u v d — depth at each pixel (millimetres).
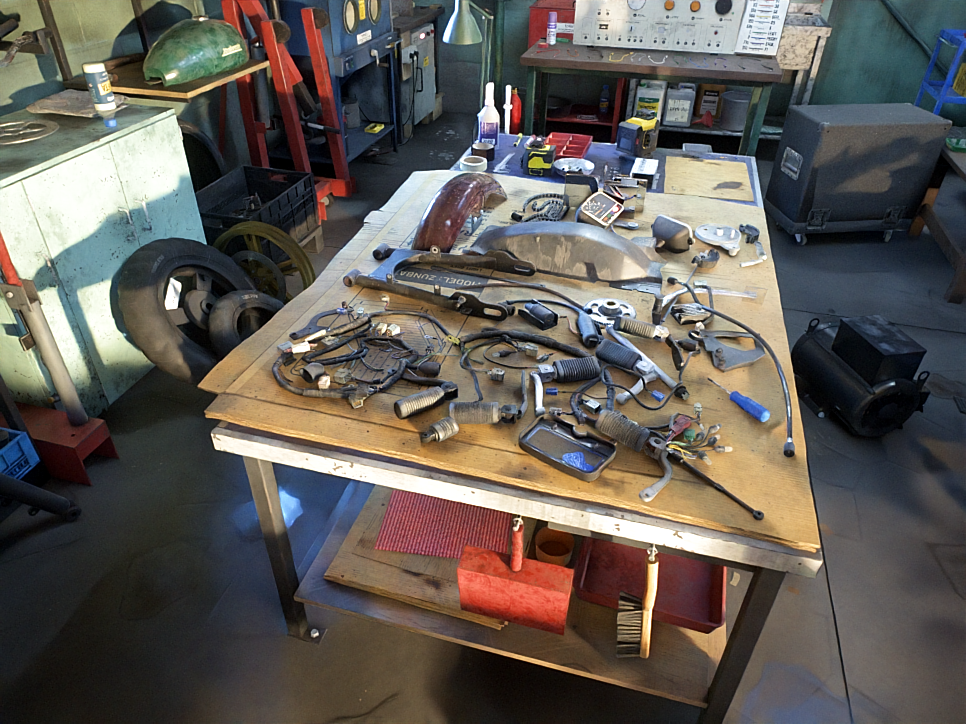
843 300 3217
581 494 1194
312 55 3550
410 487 1259
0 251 1842
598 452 1259
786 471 1237
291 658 1714
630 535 1173
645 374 1442
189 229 2760
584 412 1370
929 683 1674
